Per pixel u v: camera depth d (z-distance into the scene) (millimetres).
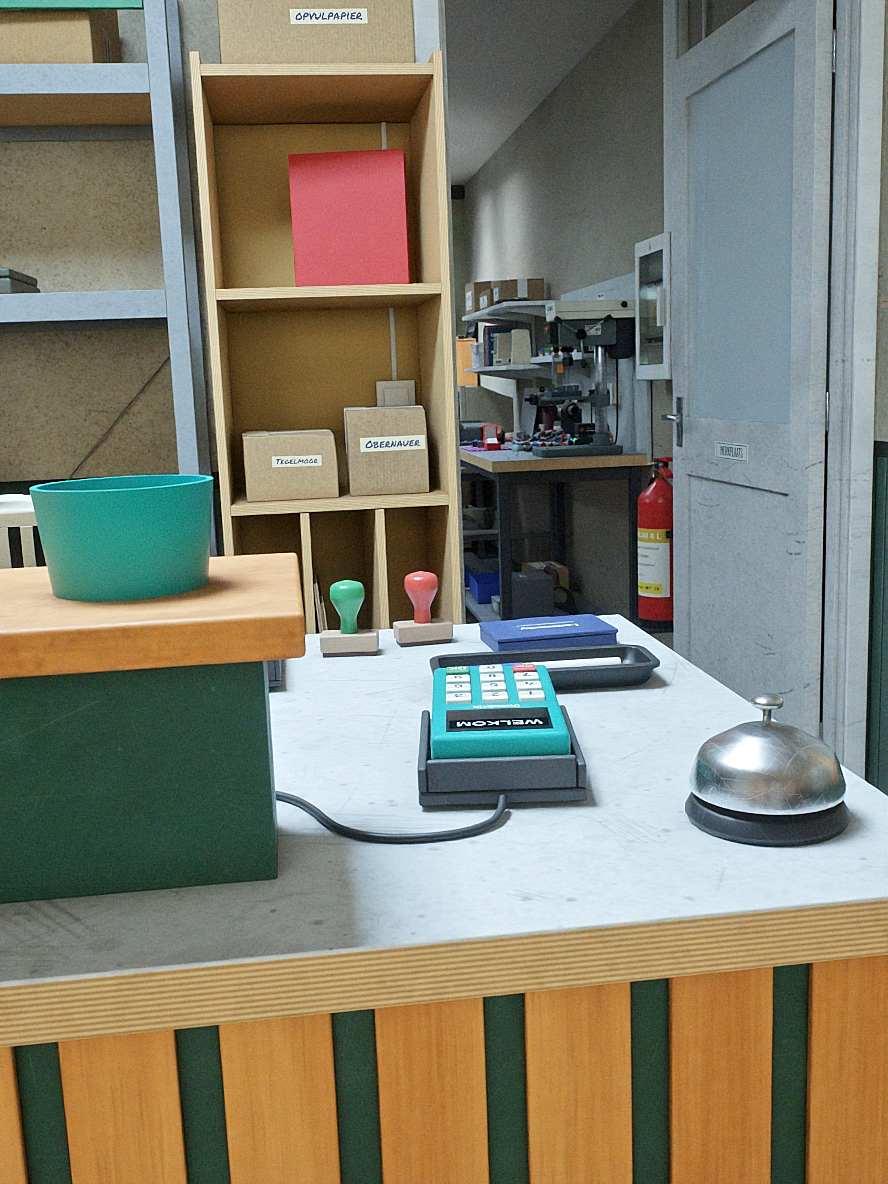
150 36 1978
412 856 610
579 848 613
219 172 2390
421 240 2349
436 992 523
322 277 2281
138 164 2386
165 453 2489
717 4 3471
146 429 2476
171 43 2311
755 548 3147
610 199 4673
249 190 2404
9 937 537
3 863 569
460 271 8260
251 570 601
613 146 4589
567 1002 565
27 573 620
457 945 520
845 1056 590
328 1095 556
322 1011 517
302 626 488
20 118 2261
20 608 520
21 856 569
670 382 4090
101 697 561
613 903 548
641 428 4375
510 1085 576
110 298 2039
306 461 2181
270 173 2404
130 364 2449
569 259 5371
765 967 576
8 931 543
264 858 586
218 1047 552
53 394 2439
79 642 476
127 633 478
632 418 4479
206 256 2049
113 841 574
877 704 2767
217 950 517
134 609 507
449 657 962
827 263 2716
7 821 565
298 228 2266
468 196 7964
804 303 2759
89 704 561
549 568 5152
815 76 2640
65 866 573
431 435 2378
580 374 5209
